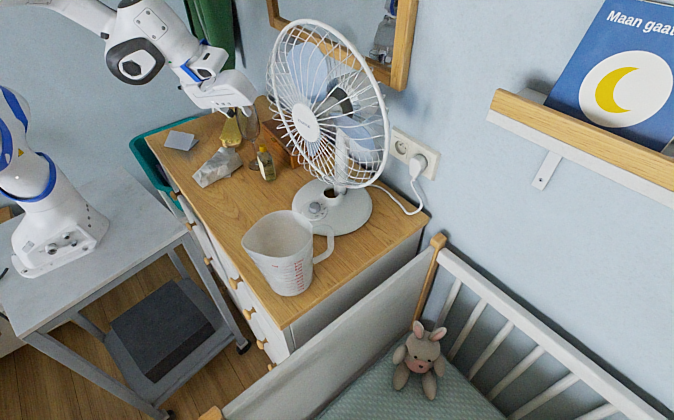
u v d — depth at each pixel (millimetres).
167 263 1896
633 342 614
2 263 856
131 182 1069
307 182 974
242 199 927
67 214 826
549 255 669
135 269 874
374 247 810
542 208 633
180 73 730
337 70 927
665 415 632
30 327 738
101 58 1387
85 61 1359
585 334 688
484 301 820
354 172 1005
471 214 783
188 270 1863
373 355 1071
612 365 672
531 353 778
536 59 523
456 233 854
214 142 1115
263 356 1538
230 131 1104
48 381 1468
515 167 638
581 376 683
